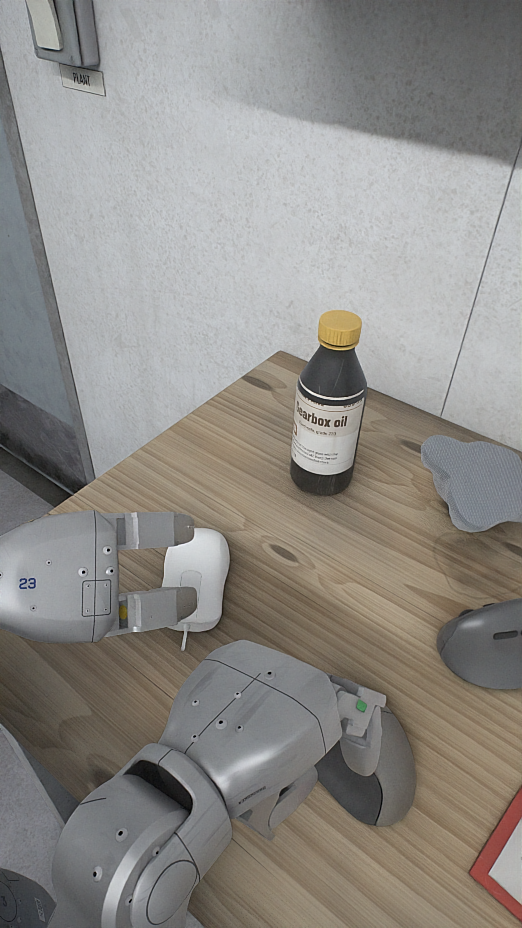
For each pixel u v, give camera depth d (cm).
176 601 44.0
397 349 78.0
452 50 56.5
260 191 77.9
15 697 49.5
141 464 70.7
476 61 55.8
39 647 52.9
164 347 108.1
